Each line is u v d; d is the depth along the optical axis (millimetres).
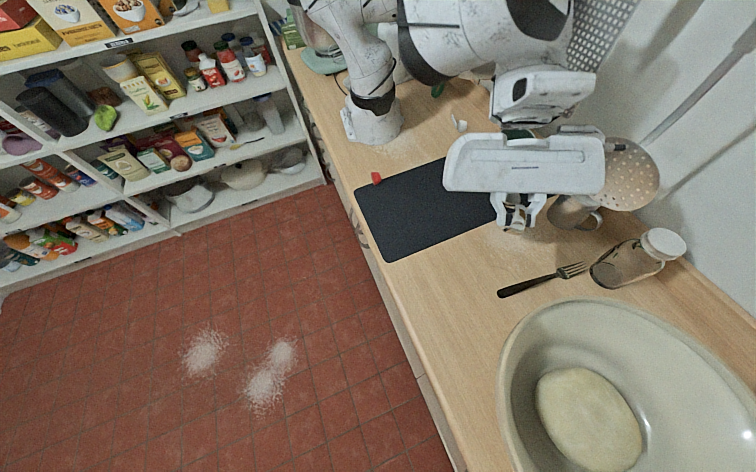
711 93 368
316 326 1386
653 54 410
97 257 1659
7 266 1544
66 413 1253
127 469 1125
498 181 344
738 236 394
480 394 430
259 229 1744
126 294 1561
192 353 1358
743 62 334
